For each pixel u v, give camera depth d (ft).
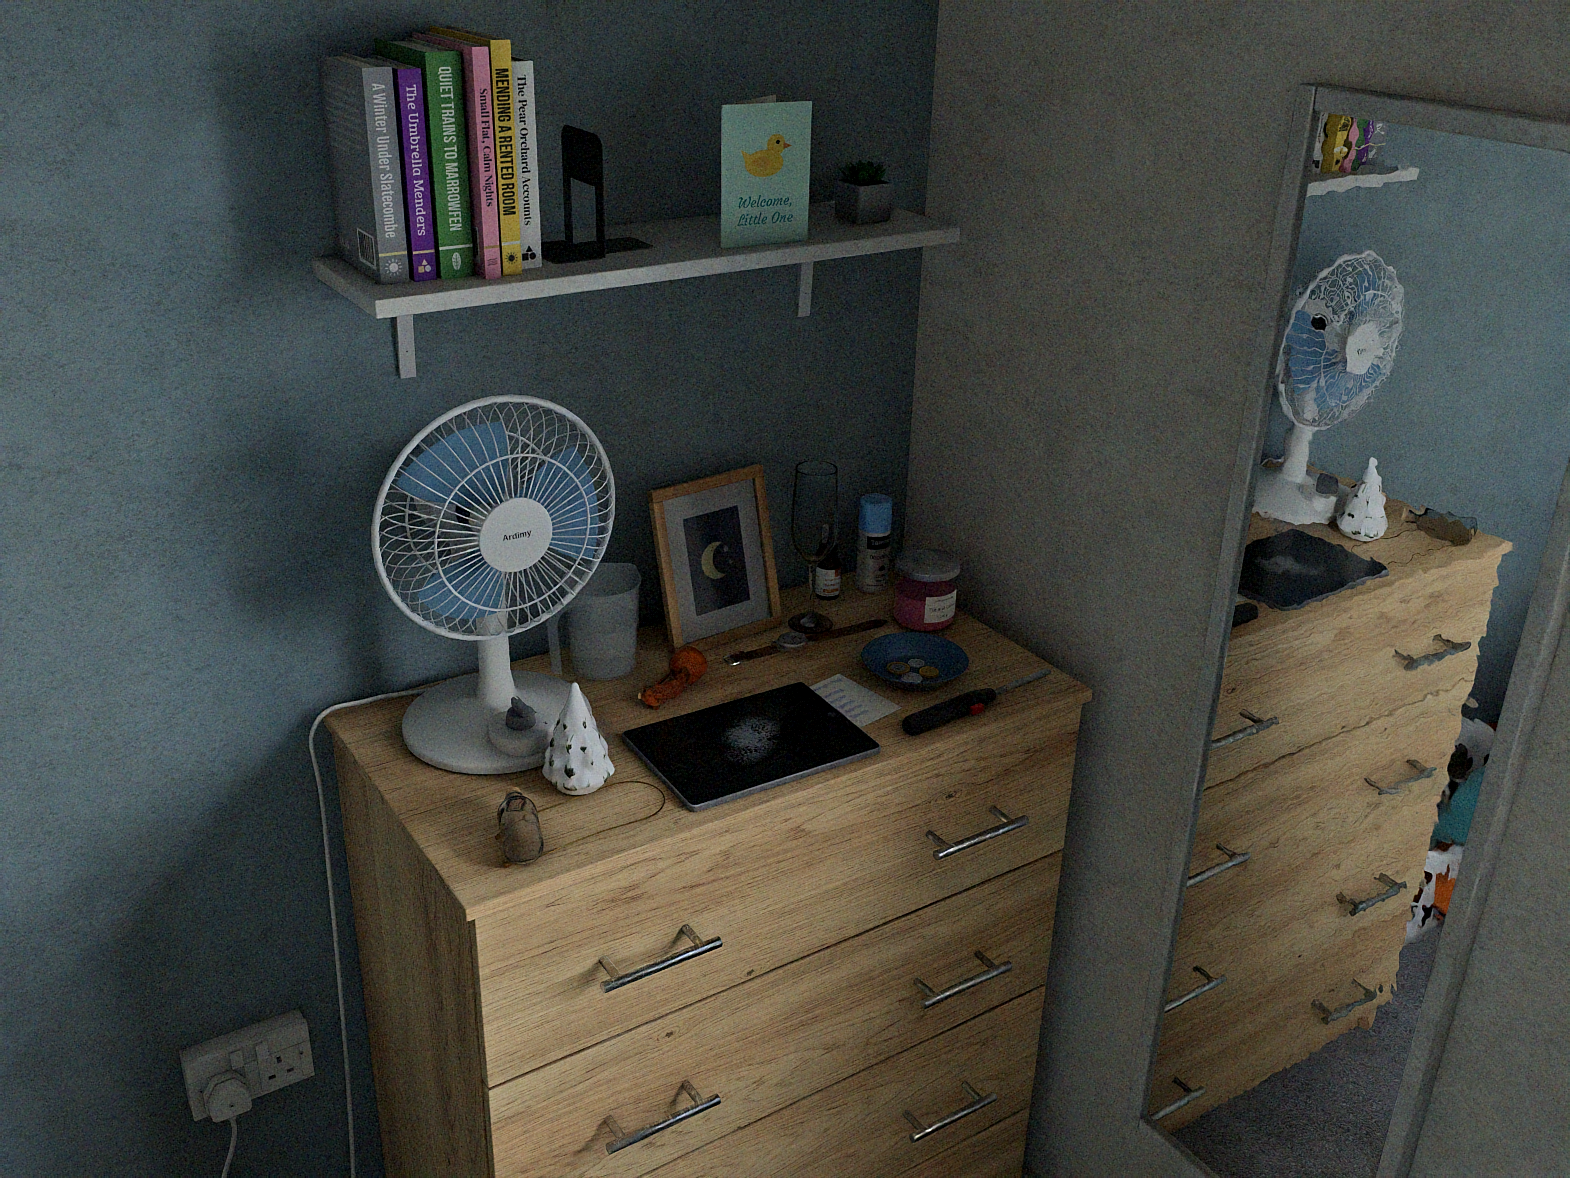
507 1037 4.850
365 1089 6.441
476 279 4.774
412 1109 5.860
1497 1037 4.825
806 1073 5.788
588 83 5.291
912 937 5.838
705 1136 5.593
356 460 5.339
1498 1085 4.862
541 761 5.244
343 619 5.545
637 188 5.551
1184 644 5.616
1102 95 5.364
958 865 5.828
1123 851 6.166
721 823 5.003
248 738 5.512
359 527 5.442
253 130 4.731
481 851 4.802
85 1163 5.806
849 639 6.192
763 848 5.184
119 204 4.596
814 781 5.219
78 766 5.193
